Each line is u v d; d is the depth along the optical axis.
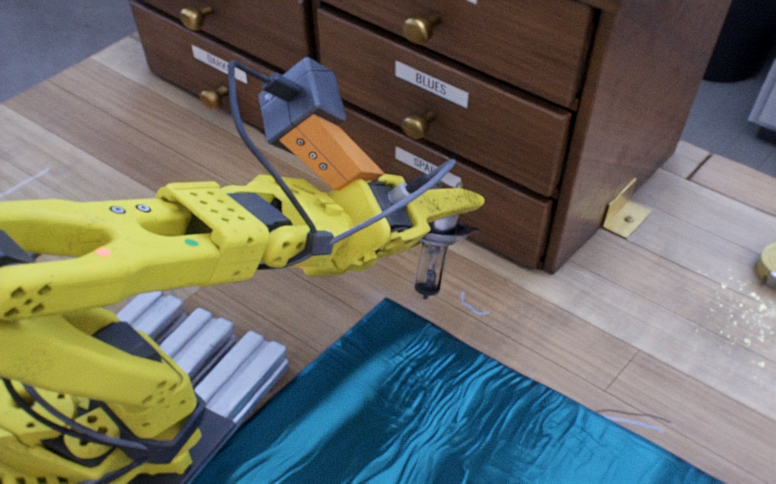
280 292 0.697
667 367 0.655
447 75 0.617
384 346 0.663
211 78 0.809
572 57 0.541
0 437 0.499
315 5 0.667
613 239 0.737
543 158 0.614
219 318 0.643
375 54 0.649
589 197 0.671
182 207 0.452
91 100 0.847
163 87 0.861
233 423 0.580
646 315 0.685
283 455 0.604
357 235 0.525
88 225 0.410
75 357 0.404
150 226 0.437
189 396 0.491
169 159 0.796
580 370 0.652
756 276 0.712
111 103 0.845
